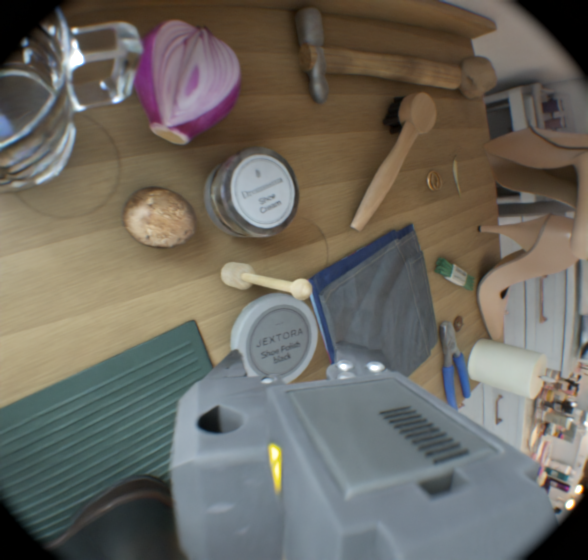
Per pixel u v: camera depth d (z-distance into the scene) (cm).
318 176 30.4
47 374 20.1
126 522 18.9
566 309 90.9
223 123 24.9
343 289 32.4
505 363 45.9
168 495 23.7
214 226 25.5
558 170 31.1
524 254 41.5
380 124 34.1
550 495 160.1
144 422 23.8
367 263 34.0
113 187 21.2
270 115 27.0
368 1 27.6
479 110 45.3
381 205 35.5
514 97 83.2
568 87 97.1
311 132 29.4
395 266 36.0
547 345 101.3
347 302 32.6
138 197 20.0
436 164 40.3
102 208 21.0
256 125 26.4
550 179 32.5
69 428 20.8
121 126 20.9
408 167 37.3
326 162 30.7
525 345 109.0
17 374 19.0
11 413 18.7
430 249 41.4
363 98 32.4
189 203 22.0
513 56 60.8
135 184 22.0
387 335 36.5
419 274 39.4
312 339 29.1
